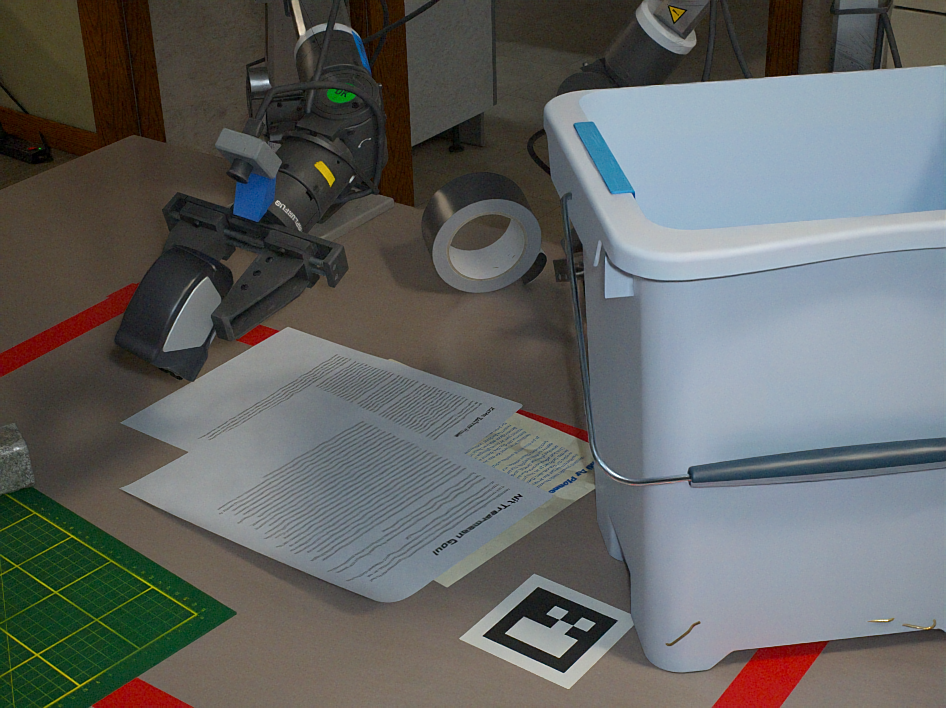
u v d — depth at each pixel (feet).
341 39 4.111
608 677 3.391
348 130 3.918
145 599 3.672
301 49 4.138
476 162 13.754
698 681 3.371
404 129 12.058
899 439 3.110
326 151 3.850
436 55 13.168
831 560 3.266
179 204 3.851
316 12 4.251
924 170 3.664
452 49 13.328
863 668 3.394
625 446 3.336
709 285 2.848
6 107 14.610
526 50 16.593
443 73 13.315
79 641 3.540
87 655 3.495
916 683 3.346
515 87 15.529
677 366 2.947
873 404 3.052
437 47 13.150
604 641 3.499
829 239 2.756
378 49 5.410
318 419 4.390
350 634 3.547
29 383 4.635
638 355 3.046
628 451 3.306
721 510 3.149
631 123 3.519
